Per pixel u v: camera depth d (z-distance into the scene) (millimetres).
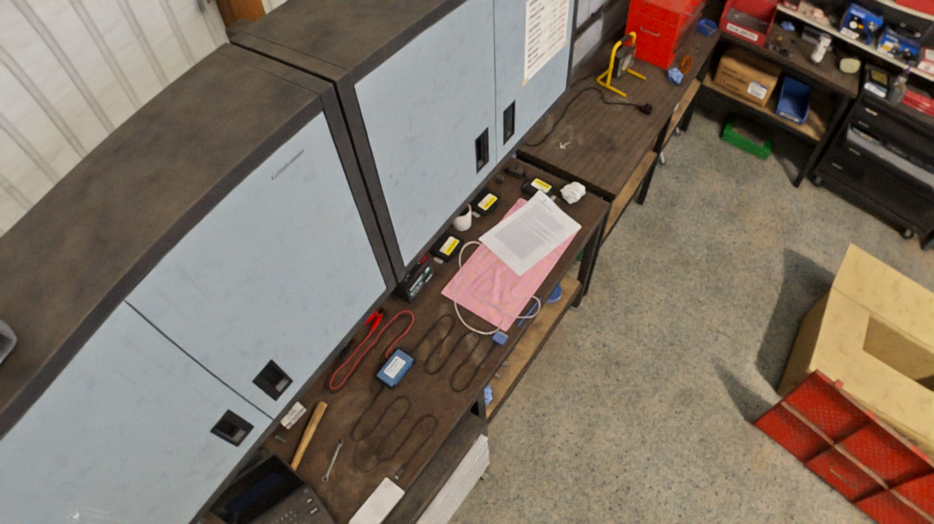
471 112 1141
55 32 740
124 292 579
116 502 706
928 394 2030
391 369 1698
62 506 602
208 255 687
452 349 1758
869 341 2460
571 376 2625
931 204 2620
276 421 1058
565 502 2286
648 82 2470
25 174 813
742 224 3091
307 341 1024
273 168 720
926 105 2323
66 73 796
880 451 1843
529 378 2631
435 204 1216
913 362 2317
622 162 2173
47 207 644
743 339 2672
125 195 640
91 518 664
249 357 879
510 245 1974
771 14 2723
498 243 1981
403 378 1709
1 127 735
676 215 3148
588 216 2035
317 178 816
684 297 2835
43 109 790
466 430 1673
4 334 482
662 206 3190
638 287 2885
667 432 2433
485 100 1168
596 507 2263
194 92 755
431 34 873
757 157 3406
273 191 743
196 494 908
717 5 2929
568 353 2694
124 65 902
